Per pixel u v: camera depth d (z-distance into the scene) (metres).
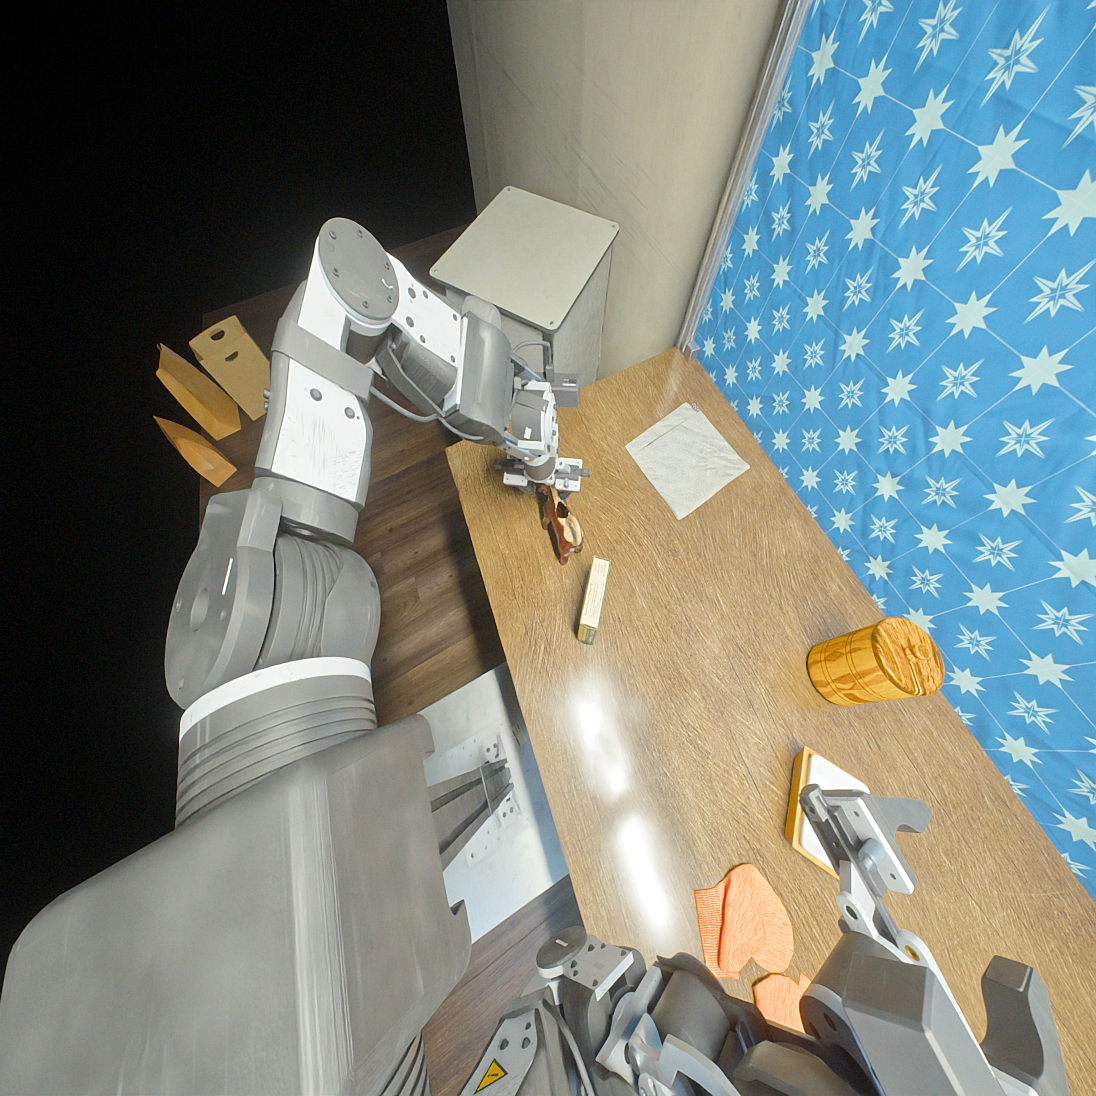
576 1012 0.242
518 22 1.185
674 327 0.947
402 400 1.913
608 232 0.925
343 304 0.233
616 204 1.010
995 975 0.200
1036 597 0.426
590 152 1.045
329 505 0.225
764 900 0.462
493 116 1.631
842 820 0.207
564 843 0.491
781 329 0.629
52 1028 0.106
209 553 0.195
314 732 0.172
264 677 0.171
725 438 0.759
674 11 0.671
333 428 0.229
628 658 0.586
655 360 0.854
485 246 0.910
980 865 0.474
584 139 1.052
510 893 0.728
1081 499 0.372
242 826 0.124
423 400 0.321
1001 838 0.485
